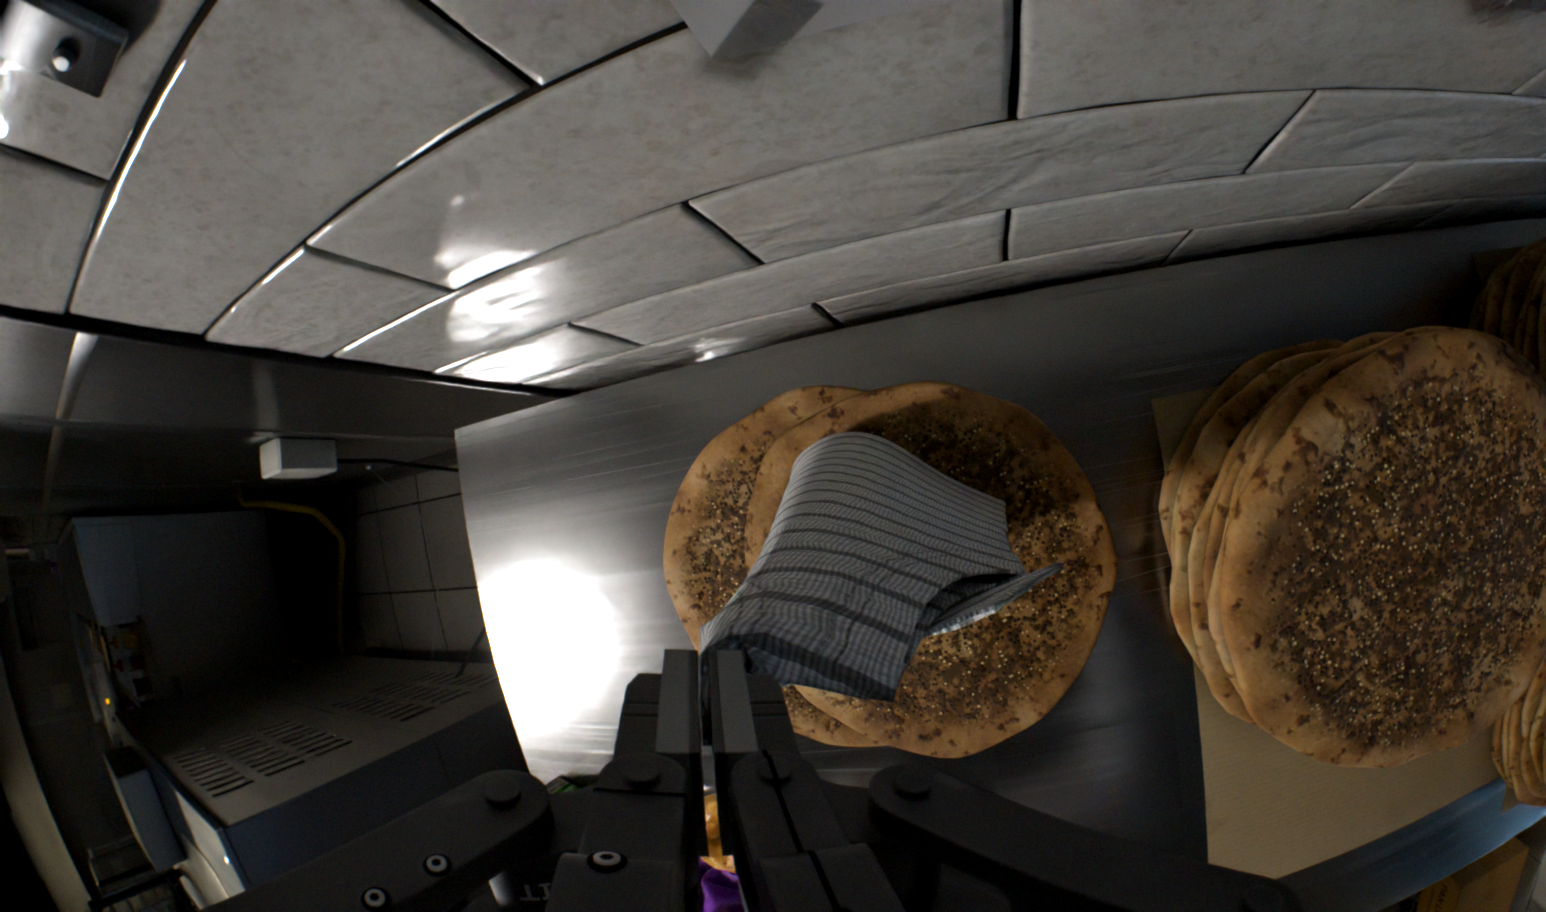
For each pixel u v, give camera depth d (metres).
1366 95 0.228
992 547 0.274
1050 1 0.159
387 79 0.107
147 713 0.436
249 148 0.092
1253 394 0.402
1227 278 0.475
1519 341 0.376
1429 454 0.301
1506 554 0.291
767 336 0.518
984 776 0.465
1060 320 0.484
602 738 0.494
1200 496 0.402
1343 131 0.269
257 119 0.086
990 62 0.190
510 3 0.106
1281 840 0.434
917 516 0.281
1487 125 0.255
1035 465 0.453
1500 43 0.168
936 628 0.175
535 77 0.137
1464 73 0.199
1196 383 0.472
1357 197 0.391
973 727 0.441
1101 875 0.056
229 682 1.035
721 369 0.505
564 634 0.504
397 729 0.764
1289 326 0.468
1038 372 0.483
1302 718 0.308
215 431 0.545
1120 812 0.453
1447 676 0.296
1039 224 0.368
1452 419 0.298
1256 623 0.312
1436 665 0.300
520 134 0.159
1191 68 0.205
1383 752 0.298
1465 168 0.330
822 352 0.498
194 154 0.076
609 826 0.053
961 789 0.073
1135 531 0.469
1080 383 0.480
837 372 0.496
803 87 0.184
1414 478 0.302
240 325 0.175
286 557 1.586
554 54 0.130
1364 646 0.305
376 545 1.525
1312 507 0.310
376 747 0.666
